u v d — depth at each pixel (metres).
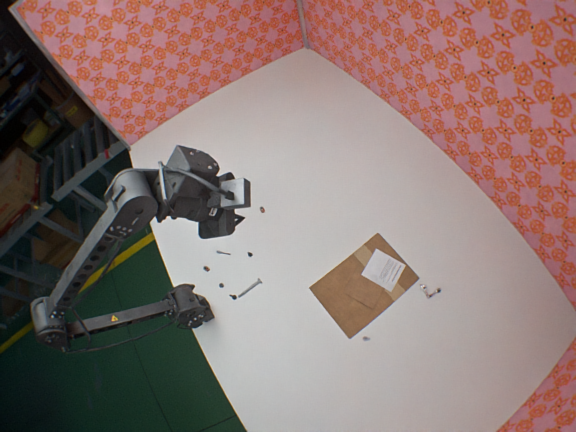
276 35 1.293
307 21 1.255
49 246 1.976
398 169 0.989
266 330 0.829
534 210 0.677
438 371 0.669
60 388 1.524
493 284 0.739
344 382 0.716
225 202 0.416
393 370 0.703
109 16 0.801
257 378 0.765
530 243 0.748
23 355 1.693
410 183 0.955
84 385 1.520
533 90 0.490
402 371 0.696
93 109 1.048
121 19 0.840
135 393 1.463
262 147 1.148
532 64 0.451
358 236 0.909
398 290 0.802
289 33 1.319
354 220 0.936
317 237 0.934
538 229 0.688
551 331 0.610
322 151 1.084
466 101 0.737
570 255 0.581
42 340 0.410
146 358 1.565
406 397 0.657
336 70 1.296
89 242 0.387
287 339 0.805
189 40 1.085
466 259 0.797
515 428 0.470
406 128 1.065
